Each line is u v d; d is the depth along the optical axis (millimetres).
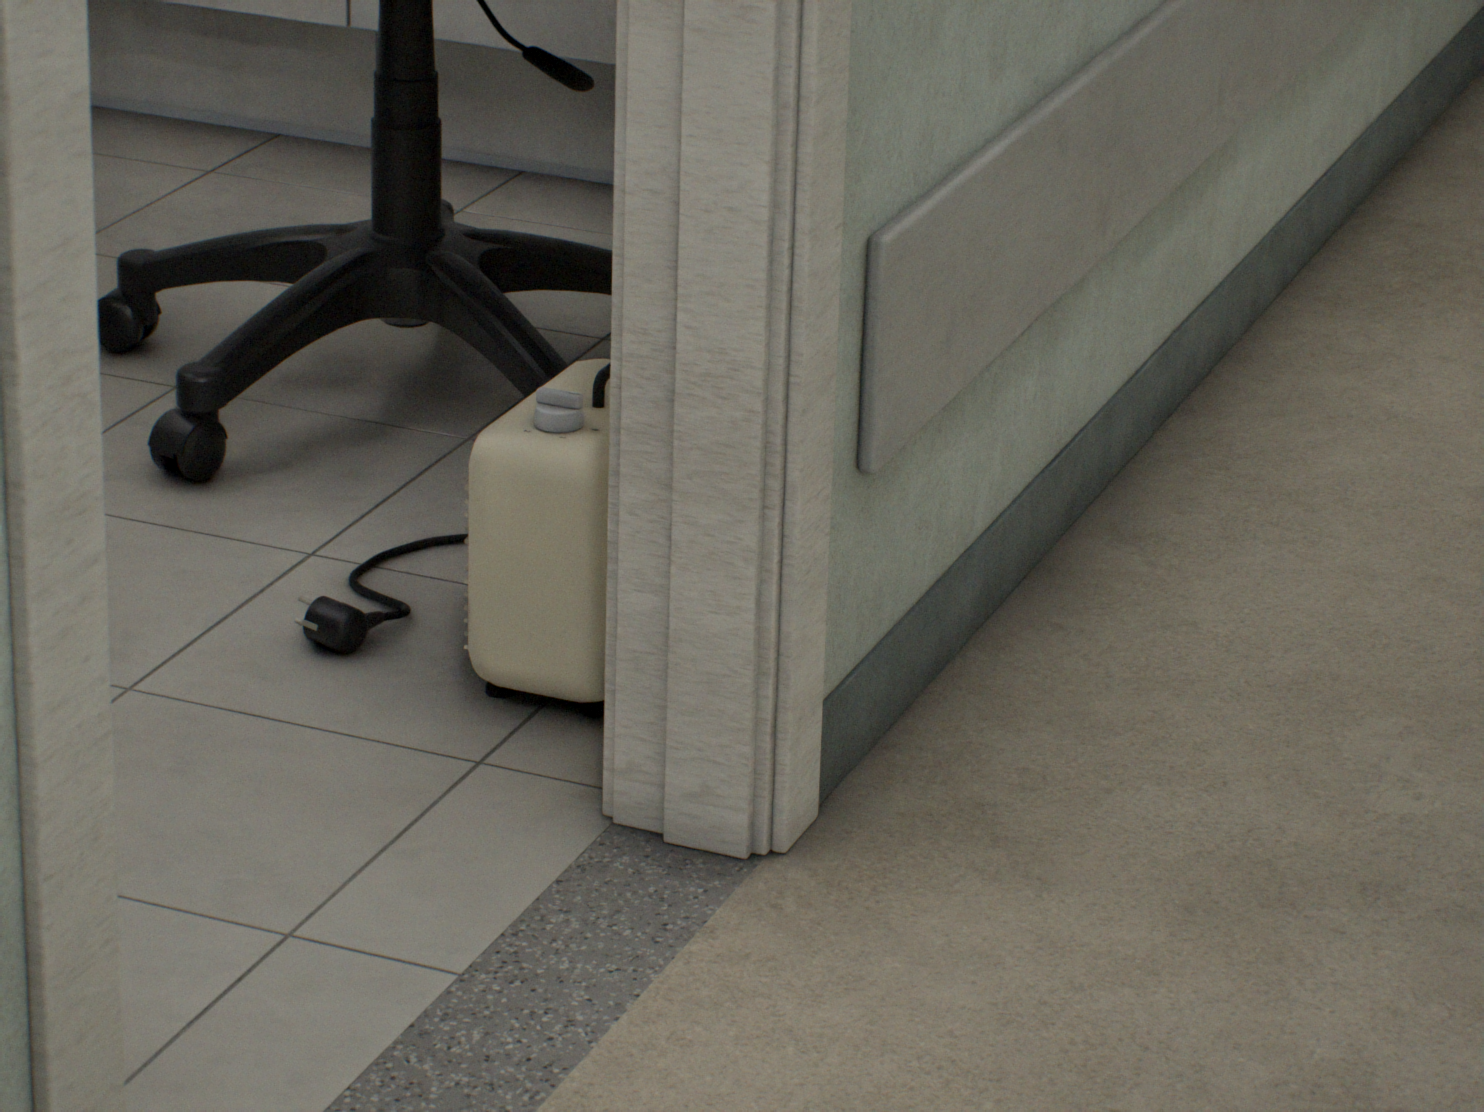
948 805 2908
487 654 3027
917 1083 2536
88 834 1860
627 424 2744
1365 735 3040
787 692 2779
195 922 2709
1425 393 3750
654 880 2785
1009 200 3046
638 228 2687
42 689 1797
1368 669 3155
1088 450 3426
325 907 2734
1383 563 3359
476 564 3007
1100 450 3463
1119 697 3092
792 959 2684
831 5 2613
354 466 3500
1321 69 4036
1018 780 2950
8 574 1775
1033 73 3104
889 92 2789
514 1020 2596
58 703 1812
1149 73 3361
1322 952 2714
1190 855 2844
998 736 3020
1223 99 3613
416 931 2706
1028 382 3240
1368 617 3252
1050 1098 2523
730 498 2719
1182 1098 2528
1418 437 3641
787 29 2594
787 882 2788
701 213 2651
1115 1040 2594
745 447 2701
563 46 4182
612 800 2867
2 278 1718
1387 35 4304
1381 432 3650
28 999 1859
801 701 2801
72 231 1752
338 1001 2613
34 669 1788
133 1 4444
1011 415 3210
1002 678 3119
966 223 2954
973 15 2938
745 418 2693
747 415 2691
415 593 3244
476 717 3026
